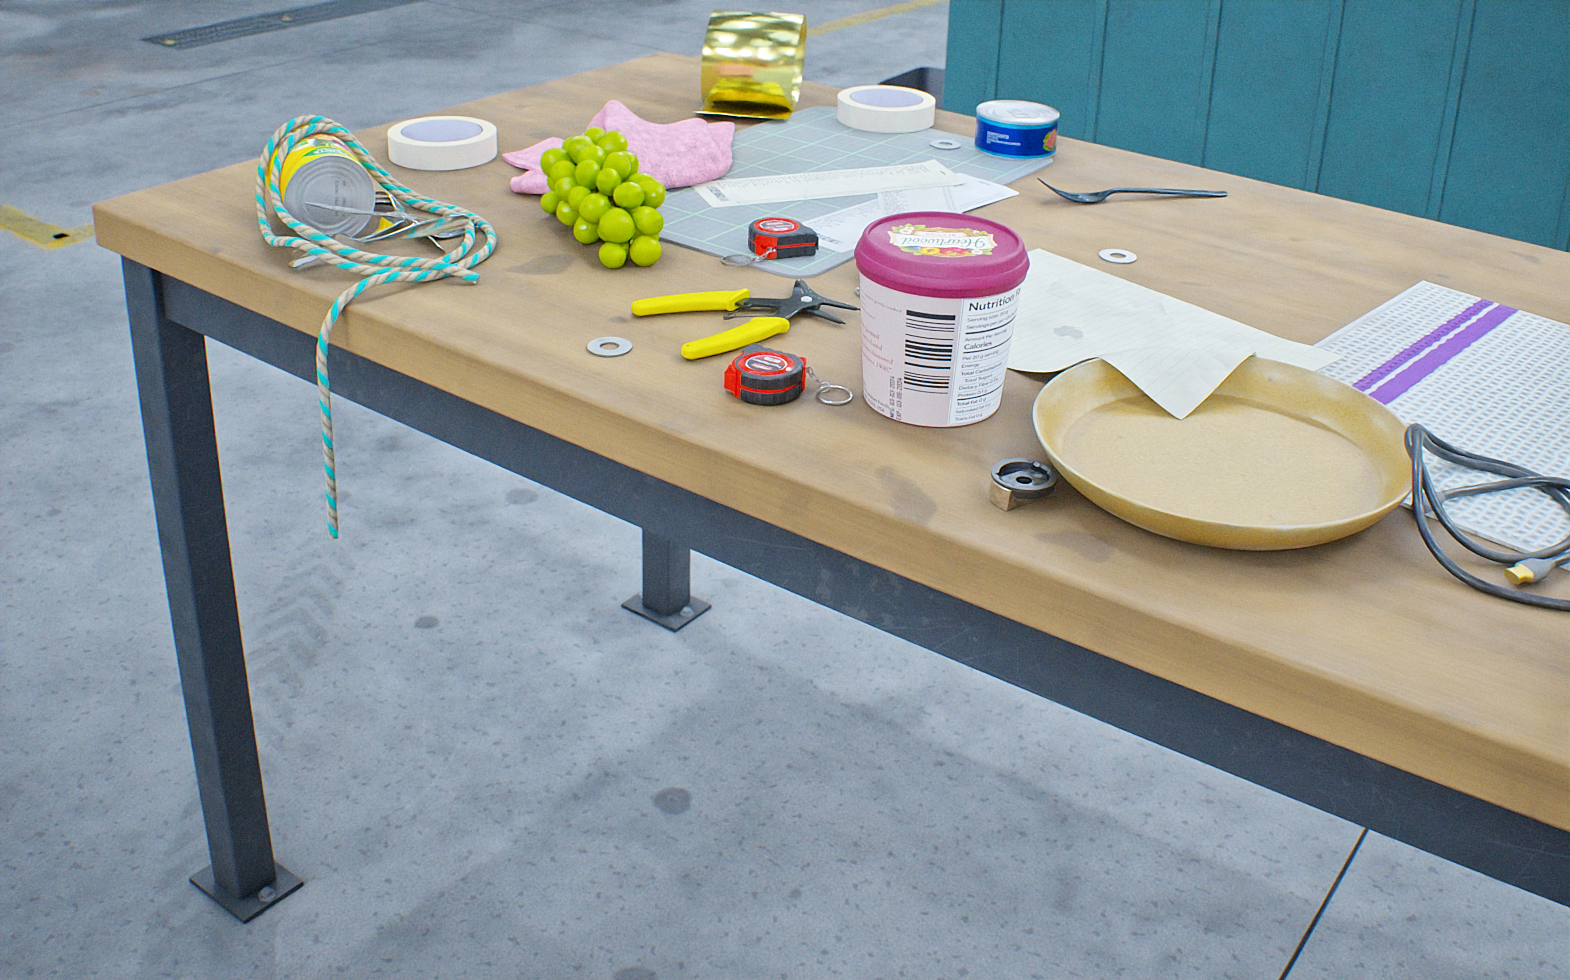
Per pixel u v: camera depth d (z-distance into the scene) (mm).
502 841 1743
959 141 1635
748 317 1178
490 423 1145
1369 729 769
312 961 1554
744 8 6094
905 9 6205
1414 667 782
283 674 2011
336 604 2170
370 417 2713
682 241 1318
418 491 2480
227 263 1249
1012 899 1693
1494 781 736
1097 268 1307
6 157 4011
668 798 1829
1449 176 2794
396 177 1456
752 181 1477
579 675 2048
